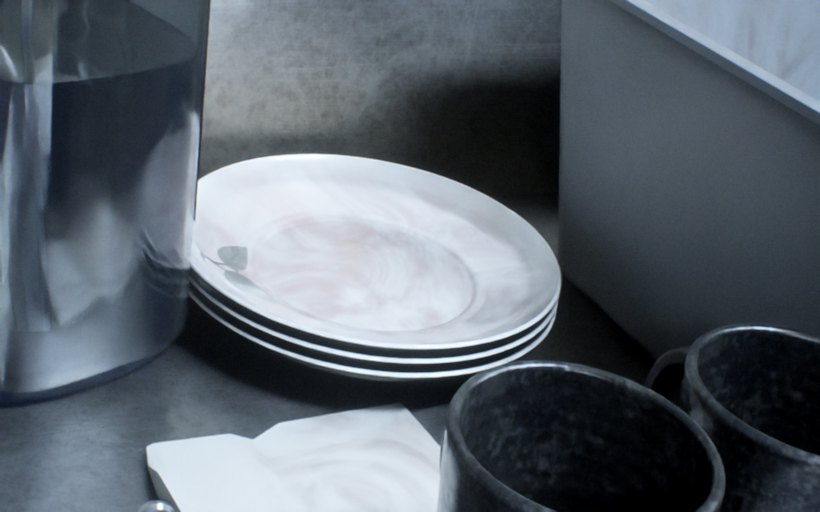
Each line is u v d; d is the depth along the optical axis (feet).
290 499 1.725
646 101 2.138
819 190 1.804
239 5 2.361
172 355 2.020
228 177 2.343
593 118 2.286
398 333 2.041
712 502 1.313
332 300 2.114
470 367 1.991
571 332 2.292
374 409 1.974
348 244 2.300
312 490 1.766
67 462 1.749
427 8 2.529
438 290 2.203
